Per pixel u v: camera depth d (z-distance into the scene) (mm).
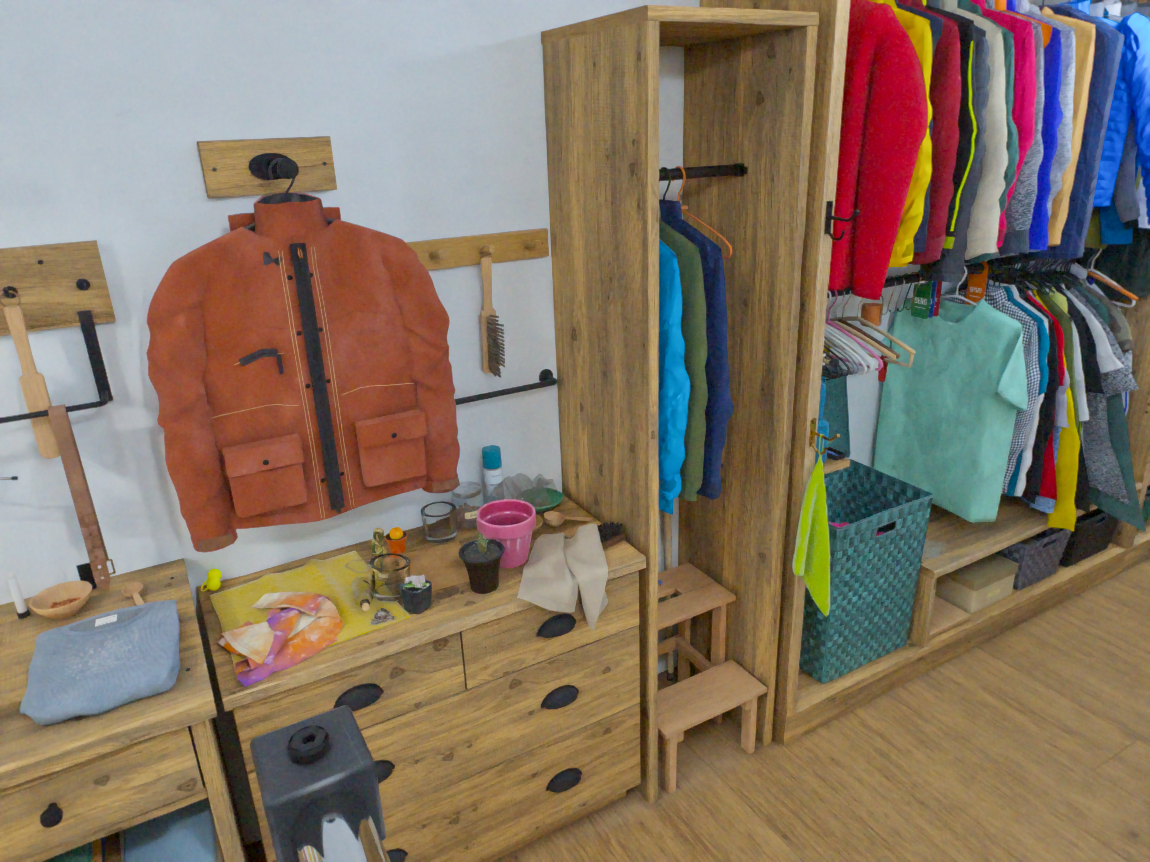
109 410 1667
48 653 1426
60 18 1443
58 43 1451
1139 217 2441
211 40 1566
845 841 2078
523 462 2214
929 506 2471
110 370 1646
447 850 1886
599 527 1980
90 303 1574
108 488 1709
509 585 1814
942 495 2740
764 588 2248
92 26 1469
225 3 1560
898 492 2582
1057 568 3067
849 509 2777
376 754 1705
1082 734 2402
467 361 2040
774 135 1866
